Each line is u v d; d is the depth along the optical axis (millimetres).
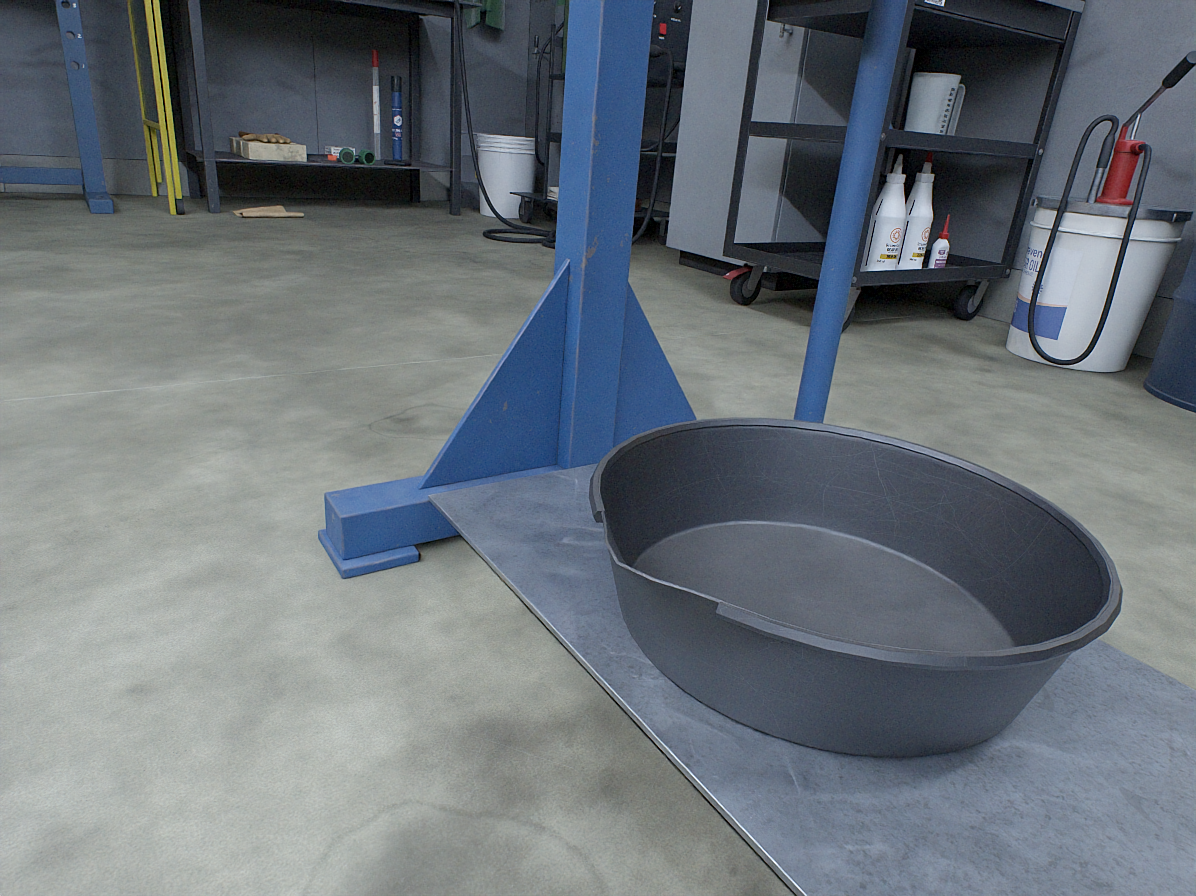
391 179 4060
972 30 1867
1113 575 535
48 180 3015
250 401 1208
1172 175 1862
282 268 2194
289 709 601
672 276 2554
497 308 1930
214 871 470
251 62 3543
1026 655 443
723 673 503
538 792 544
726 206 2479
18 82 3139
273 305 1788
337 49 3711
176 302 1747
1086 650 635
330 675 640
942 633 635
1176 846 456
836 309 1063
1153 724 556
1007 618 645
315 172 3852
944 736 491
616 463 672
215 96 3515
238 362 1382
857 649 437
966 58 2233
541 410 877
